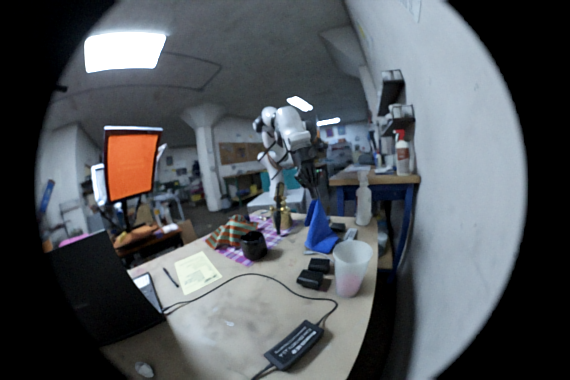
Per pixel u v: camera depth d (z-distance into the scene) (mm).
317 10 766
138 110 1853
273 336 167
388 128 806
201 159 3491
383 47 497
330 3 610
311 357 111
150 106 1997
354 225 559
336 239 431
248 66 1966
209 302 250
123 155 562
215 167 3745
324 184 2413
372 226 509
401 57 348
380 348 278
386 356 201
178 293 259
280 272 367
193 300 245
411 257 565
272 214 652
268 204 1024
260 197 1252
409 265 561
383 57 608
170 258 433
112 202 555
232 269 394
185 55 1174
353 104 4364
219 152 3999
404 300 433
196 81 1952
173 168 6058
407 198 632
